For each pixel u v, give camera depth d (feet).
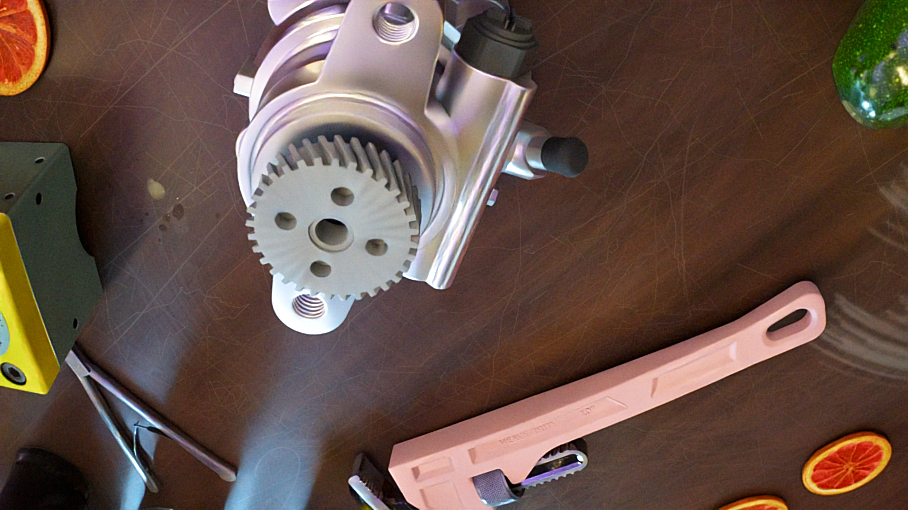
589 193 0.992
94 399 1.281
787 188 0.967
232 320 1.161
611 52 0.872
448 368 1.197
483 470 1.239
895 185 0.949
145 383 1.270
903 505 1.435
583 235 1.032
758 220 1.001
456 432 1.247
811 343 1.136
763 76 0.873
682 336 1.135
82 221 1.060
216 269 1.101
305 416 1.288
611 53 0.872
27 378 0.935
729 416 1.245
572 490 1.383
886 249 1.016
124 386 1.280
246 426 1.318
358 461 1.314
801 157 0.936
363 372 1.213
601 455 1.316
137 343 1.209
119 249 1.089
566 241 1.040
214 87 0.922
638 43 0.862
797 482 1.366
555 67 0.888
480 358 1.180
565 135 0.943
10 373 0.941
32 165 0.924
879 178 0.945
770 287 1.070
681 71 0.879
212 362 1.222
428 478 1.266
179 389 1.271
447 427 1.272
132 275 1.118
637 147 0.946
